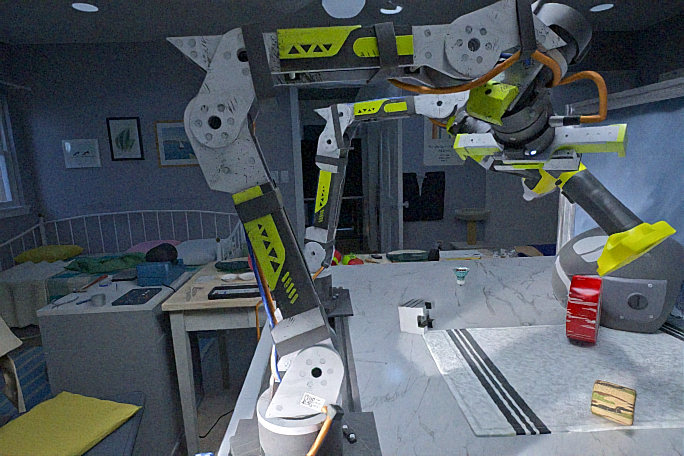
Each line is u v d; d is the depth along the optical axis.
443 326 0.916
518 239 4.167
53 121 3.713
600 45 3.844
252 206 0.368
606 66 3.883
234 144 0.363
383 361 0.766
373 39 0.354
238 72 0.348
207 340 2.984
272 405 0.407
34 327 3.100
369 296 1.138
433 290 1.169
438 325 0.922
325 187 0.899
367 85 3.830
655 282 0.802
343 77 0.414
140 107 3.730
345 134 0.904
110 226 3.912
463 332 0.871
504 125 0.404
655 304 0.802
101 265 3.093
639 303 0.806
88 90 3.680
